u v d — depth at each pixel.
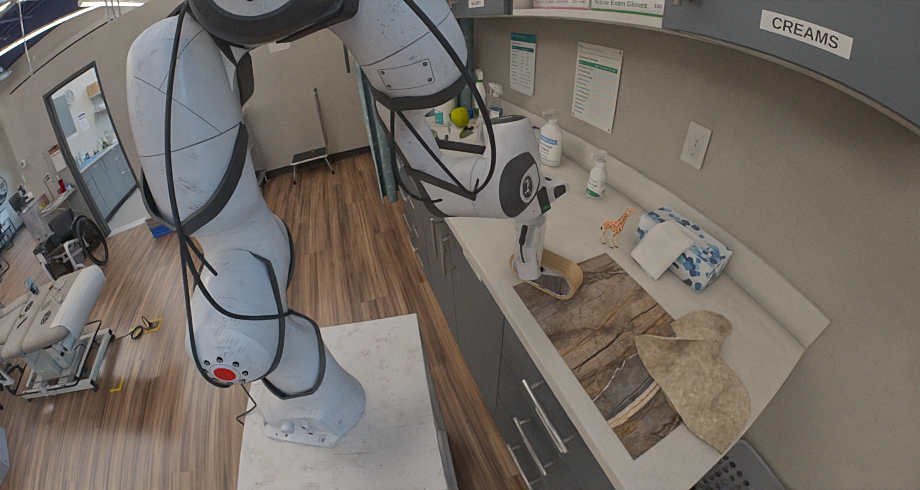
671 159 0.798
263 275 0.306
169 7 1.730
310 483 0.413
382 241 2.298
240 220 0.265
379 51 0.251
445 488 0.425
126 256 2.197
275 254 0.344
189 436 1.065
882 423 0.251
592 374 0.516
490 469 1.110
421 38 0.249
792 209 0.492
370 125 1.797
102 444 0.835
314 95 2.719
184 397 1.228
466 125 1.500
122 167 3.168
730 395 0.414
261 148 3.040
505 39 1.410
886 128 0.241
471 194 0.430
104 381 1.150
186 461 0.959
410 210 1.771
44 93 1.229
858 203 0.337
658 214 0.757
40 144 1.437
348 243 2.289
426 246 1.557
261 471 0.413
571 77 1.086
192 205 0.212
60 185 1.771
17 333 0.625
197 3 0.116
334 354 0.629
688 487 0.335
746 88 0.518
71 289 0.983
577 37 0.977
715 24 0.305
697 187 0.739
